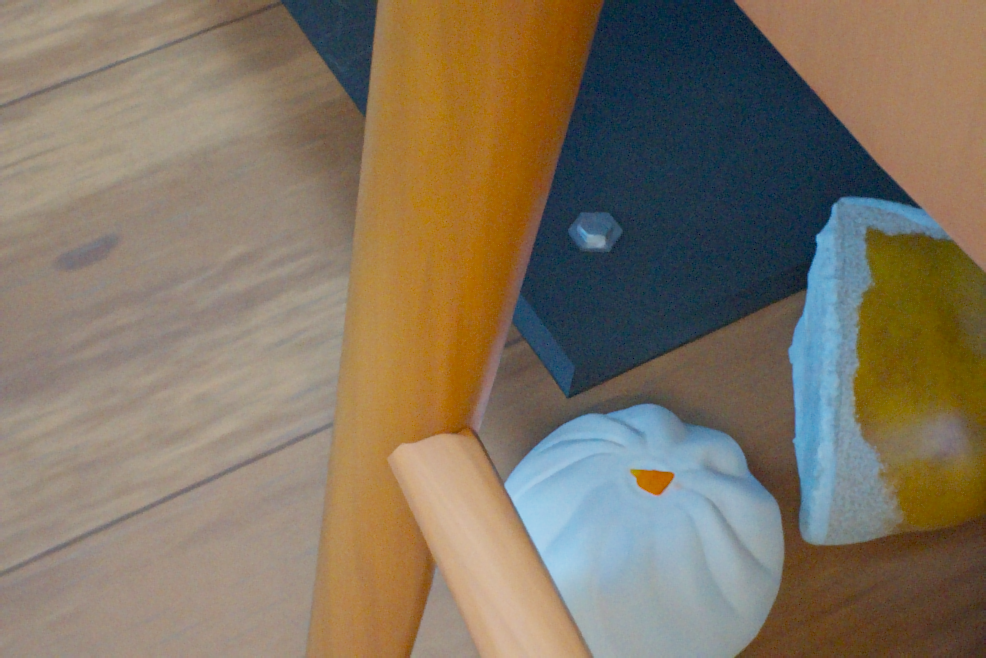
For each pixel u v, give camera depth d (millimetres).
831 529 534
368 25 690
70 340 609
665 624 508
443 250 321
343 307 616
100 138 664
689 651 514
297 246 633
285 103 674
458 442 372
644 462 518
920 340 526
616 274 616
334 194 647
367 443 379
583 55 293
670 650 511
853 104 126
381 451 379
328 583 437
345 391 376
